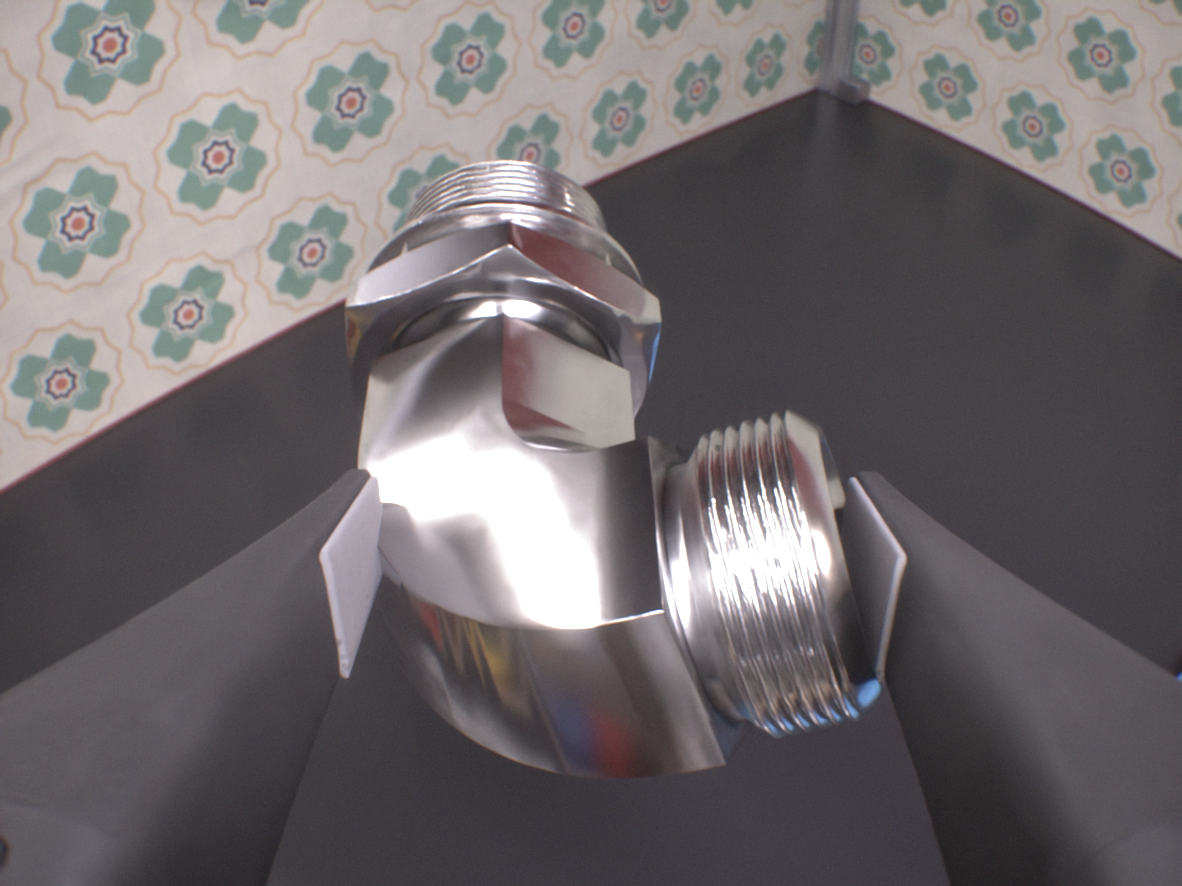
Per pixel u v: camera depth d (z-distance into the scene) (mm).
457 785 462
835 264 786
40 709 67
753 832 441
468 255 143
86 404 627
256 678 82
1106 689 70
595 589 106
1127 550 558
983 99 911
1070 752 63
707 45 881
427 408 135
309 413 661
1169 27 696
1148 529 570
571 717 111
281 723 87
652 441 116
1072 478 606
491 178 167
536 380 136
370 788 460
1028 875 61
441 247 147
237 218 639
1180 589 533
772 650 101
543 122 796
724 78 928
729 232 821
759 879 422
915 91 976
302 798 454
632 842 439
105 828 56
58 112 495
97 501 601
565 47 761
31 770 59
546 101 783
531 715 114
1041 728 67
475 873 427
